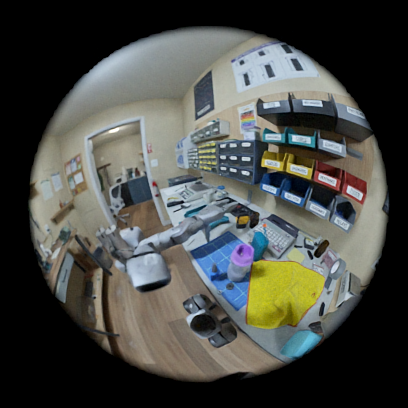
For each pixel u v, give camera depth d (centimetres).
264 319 12.5
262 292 21.2
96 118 47.8
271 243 35.8
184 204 74.1
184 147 113.8
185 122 127.3
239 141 47.5
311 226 36.2
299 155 32.9
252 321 13.1
